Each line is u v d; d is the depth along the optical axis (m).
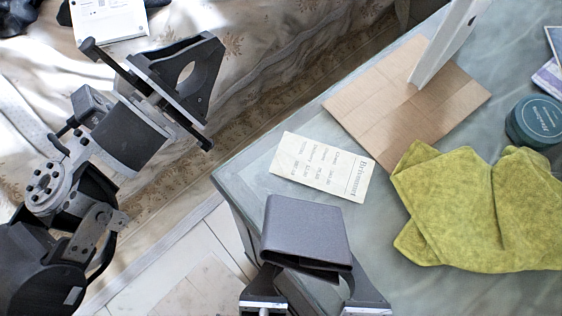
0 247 0.353
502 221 0.572
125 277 1.317
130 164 0.365
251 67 1.270
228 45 1.170
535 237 0.566
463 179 0.591
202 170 1.468
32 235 0.357
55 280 0.339
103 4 1.021
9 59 0.980
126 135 0.355
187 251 1.357
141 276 1.323
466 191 0.588
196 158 1.480
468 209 0.586
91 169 0.360
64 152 0.350
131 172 0.371
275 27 1.227
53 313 0.347
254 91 1.398
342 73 1.624
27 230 0.362
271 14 1.186
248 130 1.529
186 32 1.062
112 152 0.354
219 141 1.508
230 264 1.341
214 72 0.397
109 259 0.388
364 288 0.383
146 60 0.350
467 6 0.519
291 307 1.125
